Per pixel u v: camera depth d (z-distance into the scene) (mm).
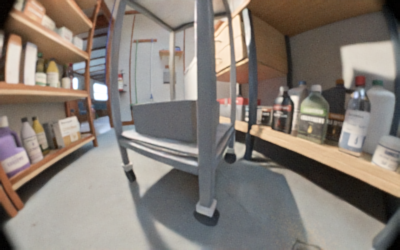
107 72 1262
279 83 702
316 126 261
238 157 596
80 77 2765
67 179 273
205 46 130
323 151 195
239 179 408
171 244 169
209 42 126
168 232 200
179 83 1843
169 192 346
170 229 209
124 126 1592
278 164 477
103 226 165
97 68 2998
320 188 249
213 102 152
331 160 167
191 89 1296
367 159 100
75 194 222
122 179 381
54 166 314
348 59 203
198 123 163
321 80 390
